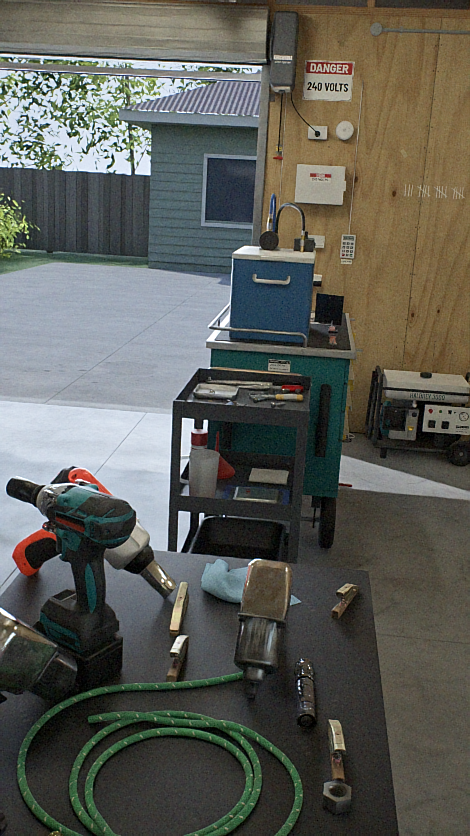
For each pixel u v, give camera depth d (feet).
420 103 16.320
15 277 43.659
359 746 3.266
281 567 3.680
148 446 16.468
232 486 10.109
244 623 3.596
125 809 2.871
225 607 4.288
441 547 12.428
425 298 17.281
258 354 11.062
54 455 15.607
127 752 3.156
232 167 50.602
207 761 3.131
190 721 3.313
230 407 8.902
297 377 10.547
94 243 59.203
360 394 17.961
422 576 11.428
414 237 16.987
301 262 10.914
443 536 12.843
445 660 9.367
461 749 7.866
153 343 27.409
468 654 9.521
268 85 16.386
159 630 4.030
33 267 49.217
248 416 8.906
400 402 16.882
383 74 16.257
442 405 16.253
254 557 10.716
